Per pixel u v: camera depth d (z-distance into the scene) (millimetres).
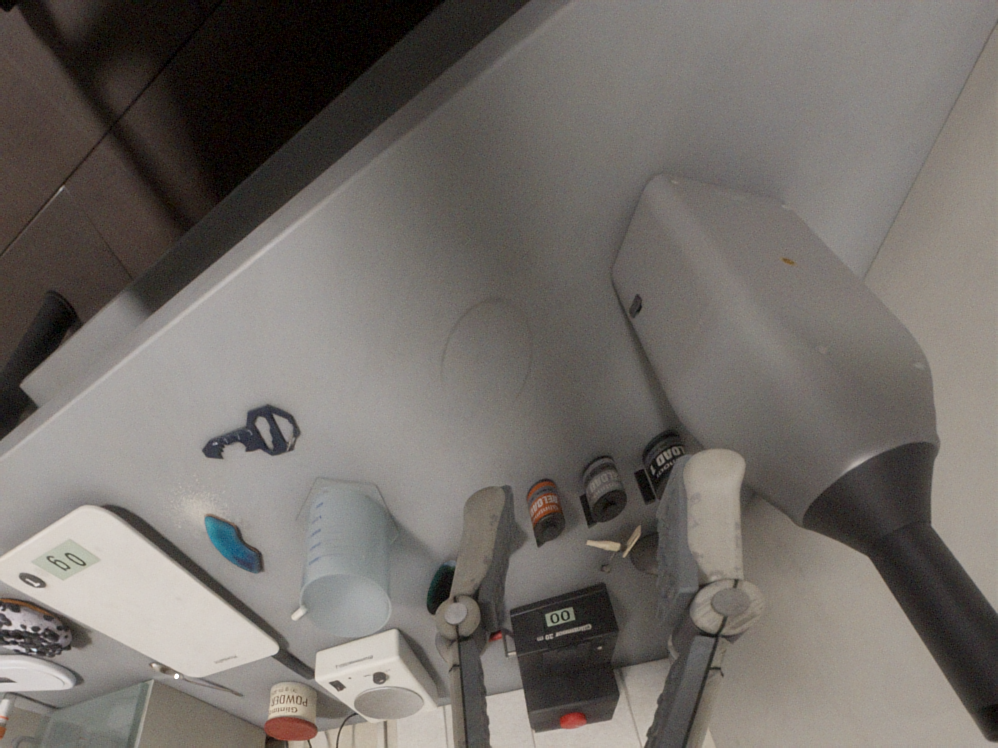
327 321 205
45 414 250
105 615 393
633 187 169
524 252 186
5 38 507
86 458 265
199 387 230
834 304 132
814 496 123
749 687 404
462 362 225
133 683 560
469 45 391
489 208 173
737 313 127
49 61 522
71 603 374
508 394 241
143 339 213
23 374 645
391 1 497
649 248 164
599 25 136
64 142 580
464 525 98
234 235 498
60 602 372
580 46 140
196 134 578
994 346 170
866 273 198
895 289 205
